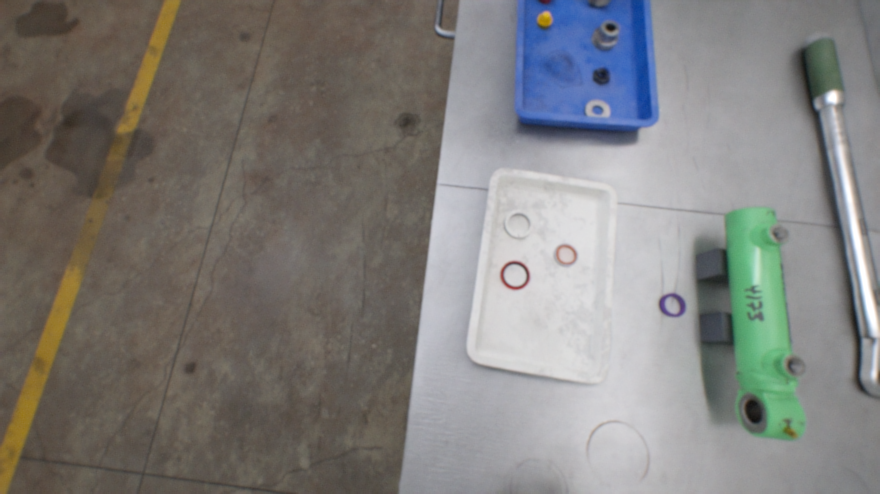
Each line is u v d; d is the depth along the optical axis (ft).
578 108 1.893
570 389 1.572
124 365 4.378
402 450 4.142
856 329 1.629
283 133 5.131
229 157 5.044
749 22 2.038
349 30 5.556
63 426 4.216
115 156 5.048
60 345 4.437
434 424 1.540
